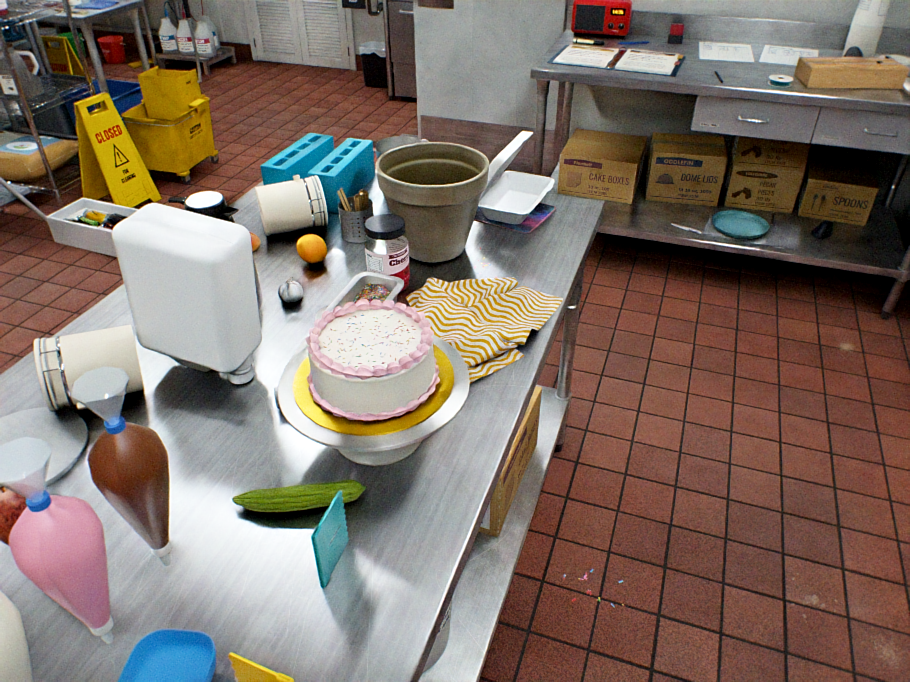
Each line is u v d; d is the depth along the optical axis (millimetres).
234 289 1155
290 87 5586
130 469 800
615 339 2895
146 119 3868
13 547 714
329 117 5038
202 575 969
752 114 2720
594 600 1939
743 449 2393
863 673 1771
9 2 3577
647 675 1770
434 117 4131
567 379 2195
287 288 1483
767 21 3091
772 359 2784
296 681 850
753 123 2736
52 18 3716
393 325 1104
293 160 1860
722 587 1972
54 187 3701
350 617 917
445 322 1409
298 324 1444
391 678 852
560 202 1886
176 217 1157
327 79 5749
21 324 3008
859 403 2574
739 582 1981
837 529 2128
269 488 1093
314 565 981
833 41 3051
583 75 2815
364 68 5501
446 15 3782
